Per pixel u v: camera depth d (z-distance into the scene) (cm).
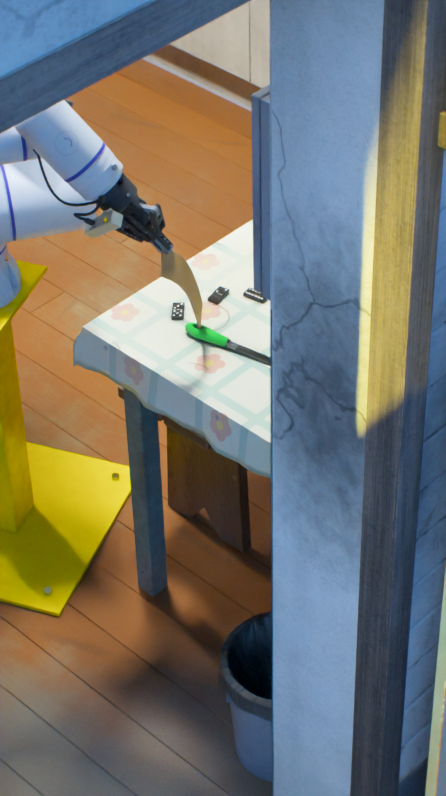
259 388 332.9
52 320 472.4
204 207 510.9
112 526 412.4
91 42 164.2
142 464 368.7
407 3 204.6
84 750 362.9
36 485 421.9
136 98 558.0
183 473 405.0
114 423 440.1
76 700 373.0
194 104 554.3
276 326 254.8
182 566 402.4
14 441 396.8
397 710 288.5
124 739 364.8
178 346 343.2
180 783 356.0
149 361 339.9
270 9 222.7
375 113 218.1
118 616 390.9
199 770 358.4
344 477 261.2
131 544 407.8
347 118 222.2
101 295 480.3
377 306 235.6
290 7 219.6
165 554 390.5
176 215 508.3
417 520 262.0
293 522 277.2
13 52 157.9
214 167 526.8
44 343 465.0
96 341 347.0
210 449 392.0
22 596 394.5
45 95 162.8
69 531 409.7
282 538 281.8
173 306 351.5
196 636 385.8
